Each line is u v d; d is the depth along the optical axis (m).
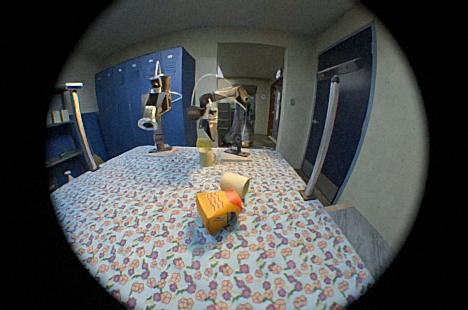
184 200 0.377
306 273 0.158
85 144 0.393
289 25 1.087
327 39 0.995
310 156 1.683
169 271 0.159
